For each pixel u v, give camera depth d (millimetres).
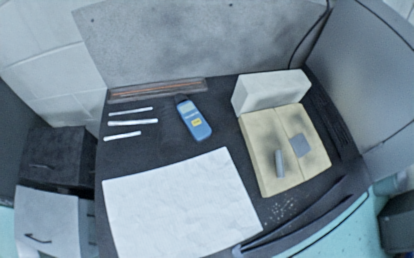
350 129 308
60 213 263
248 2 350
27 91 449
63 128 430
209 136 410
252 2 350
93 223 323
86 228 283
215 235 259
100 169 349
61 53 380
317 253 558
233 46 460
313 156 332
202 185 336
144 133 421
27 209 237
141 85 506
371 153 224
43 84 449
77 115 636
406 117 131
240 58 504
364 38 233
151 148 394
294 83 386
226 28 407
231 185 333
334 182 299
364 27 224
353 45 274
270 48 485
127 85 516
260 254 218
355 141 286
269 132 385
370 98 239
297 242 219
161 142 406
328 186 296
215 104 482
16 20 245
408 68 122
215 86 526
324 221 236
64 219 255
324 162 316
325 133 402
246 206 298
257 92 366
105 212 280
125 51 411
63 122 665
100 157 369
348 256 420
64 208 275
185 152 389
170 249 238
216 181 341
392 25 142
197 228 271
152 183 337
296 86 379
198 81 536
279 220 266
